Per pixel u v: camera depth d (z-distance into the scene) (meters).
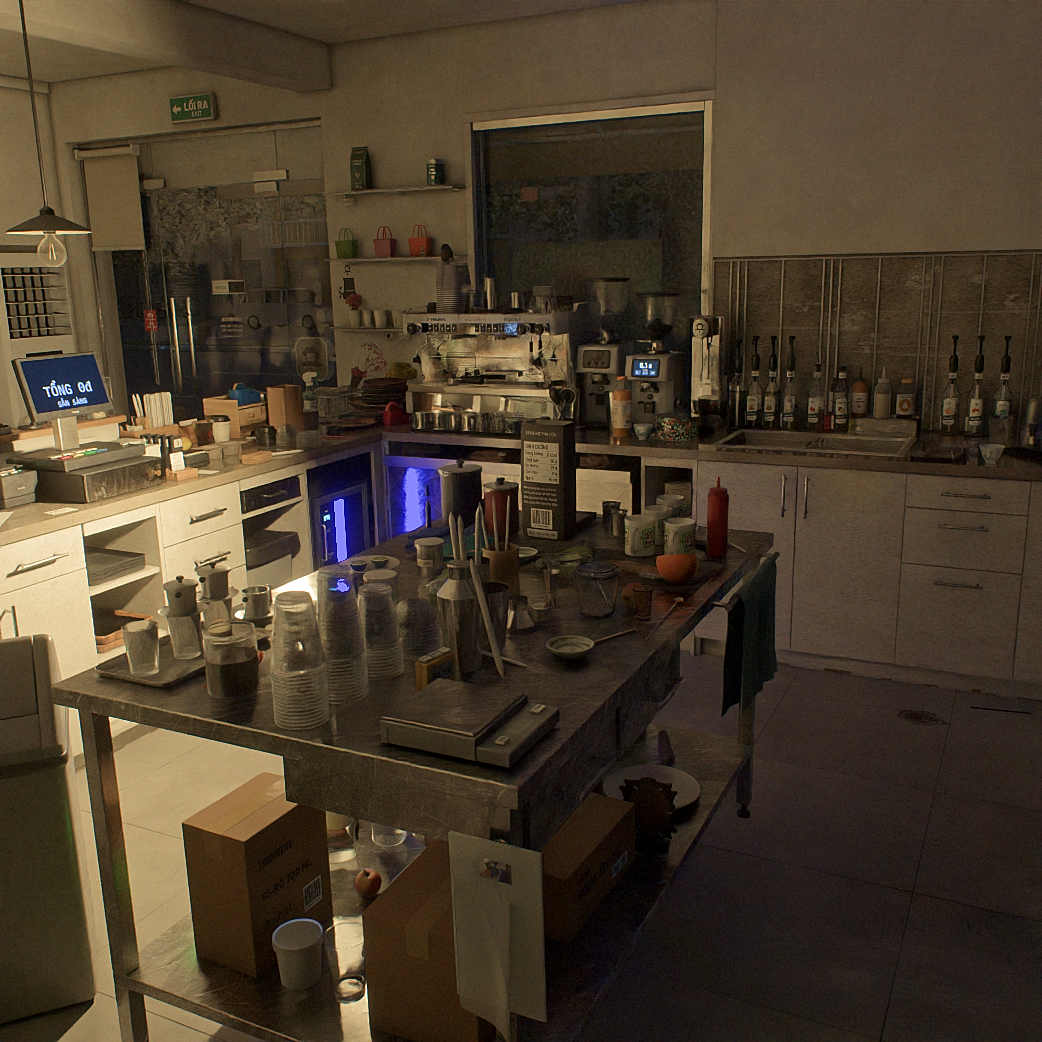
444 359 5.126
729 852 2.978
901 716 3.838
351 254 5.630
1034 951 2.524
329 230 5.758
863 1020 2.308
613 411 4.576
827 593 4.147
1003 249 4.314
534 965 1.636
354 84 5.489
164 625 3.801
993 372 4.440
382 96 5.432
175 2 4.532
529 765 1.626
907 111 4.357
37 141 3.568
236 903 2.102
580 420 4.801
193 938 2.257
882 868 2.883
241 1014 2.022
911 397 4.510
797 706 3.945
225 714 1.840
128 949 2.139
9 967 2.318
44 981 2.356
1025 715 3.823
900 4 4.282
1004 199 4.272
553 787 1.744
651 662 2.079
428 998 1.901
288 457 4.295
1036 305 4.313
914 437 4.414
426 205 5.460
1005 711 3.857
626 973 2.479
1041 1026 2.278
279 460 4.245
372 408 5.189
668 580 2.514
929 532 3.923
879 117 4.409
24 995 2.345
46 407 3.557
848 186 4.523
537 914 1.608
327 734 1.752
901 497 3.940
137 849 3.063
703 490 4.280
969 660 3.962
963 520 3.860
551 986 2.081
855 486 4.006
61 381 3.629
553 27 4.954
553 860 2.242
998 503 3.794
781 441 4.597
